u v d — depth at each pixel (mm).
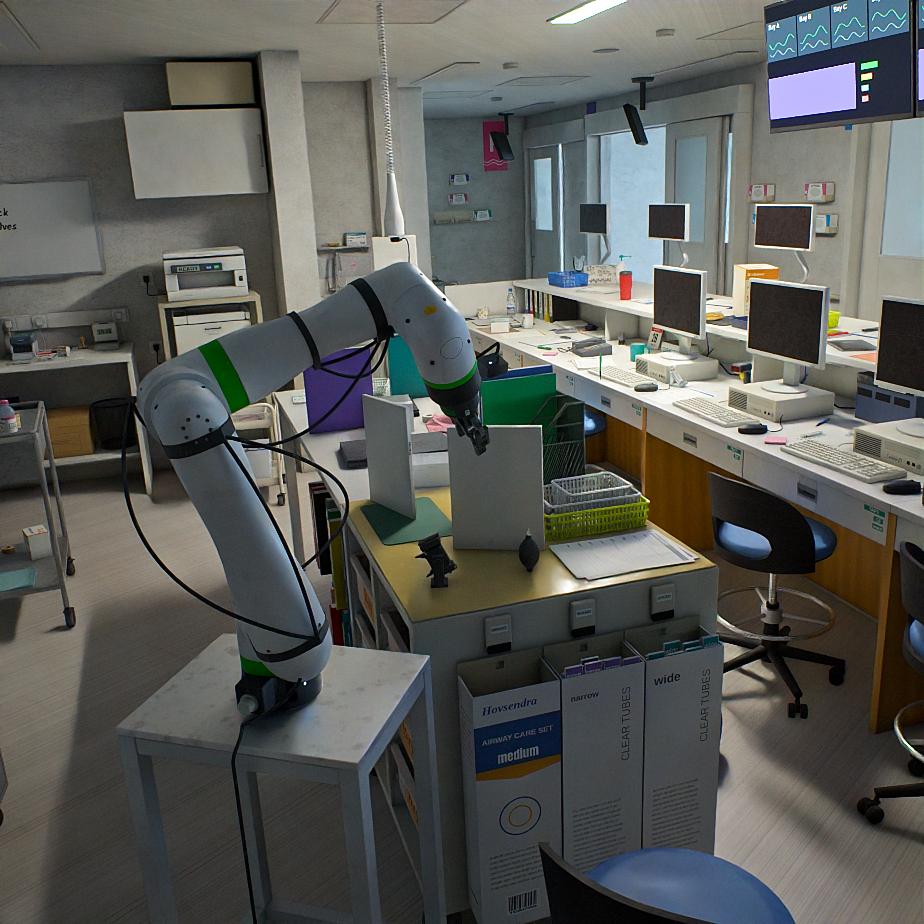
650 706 2055
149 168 5484
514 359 5789
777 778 2805
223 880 2500
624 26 5144
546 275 11649
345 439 3416
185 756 1603
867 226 6292
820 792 2733
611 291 6102
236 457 1339
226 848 2622
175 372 1410
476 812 1998
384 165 7132
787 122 4317
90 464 6186
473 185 11823
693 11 4777
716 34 5592
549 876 1431
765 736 3016
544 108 10678
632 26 5158
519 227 12156
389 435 2543
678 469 4348
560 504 2441
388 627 2253
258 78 5648
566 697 1978
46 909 2428
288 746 1548
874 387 3618
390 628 2246
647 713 2058
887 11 3600
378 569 2239
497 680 2034
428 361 1540
